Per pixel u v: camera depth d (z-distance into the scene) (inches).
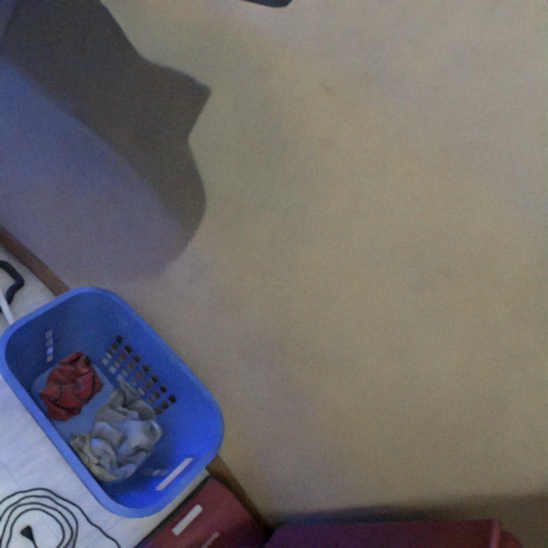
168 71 10.30
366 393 10.99
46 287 39.28
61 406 32.29
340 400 12.83
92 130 17.48
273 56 6.14
